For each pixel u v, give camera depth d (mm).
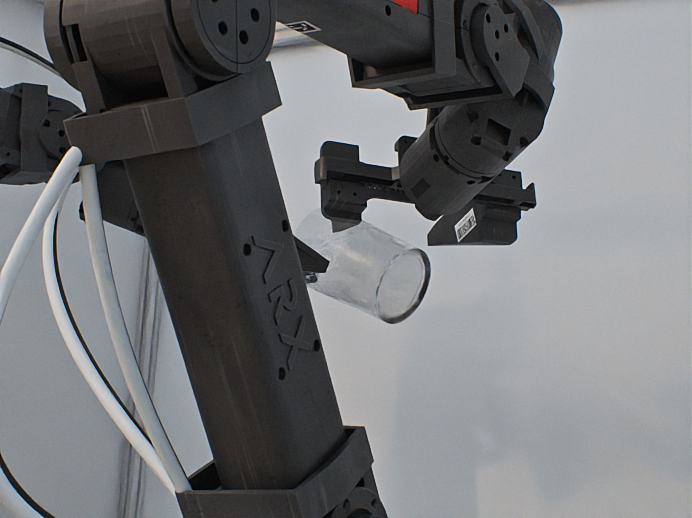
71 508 1274
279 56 1345
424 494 1144
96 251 523
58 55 510
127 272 1359
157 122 487
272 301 525
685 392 1021
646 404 1038
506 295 1133
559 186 1122
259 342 521
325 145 842
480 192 852
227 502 550
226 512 552
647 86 1091
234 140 508
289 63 1335
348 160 820
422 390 1165
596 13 1133
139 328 1363
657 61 1090
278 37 1324
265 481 548
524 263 1128
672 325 1038
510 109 750
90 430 1301
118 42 487
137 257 1373
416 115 1227
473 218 880
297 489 533
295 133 1312
